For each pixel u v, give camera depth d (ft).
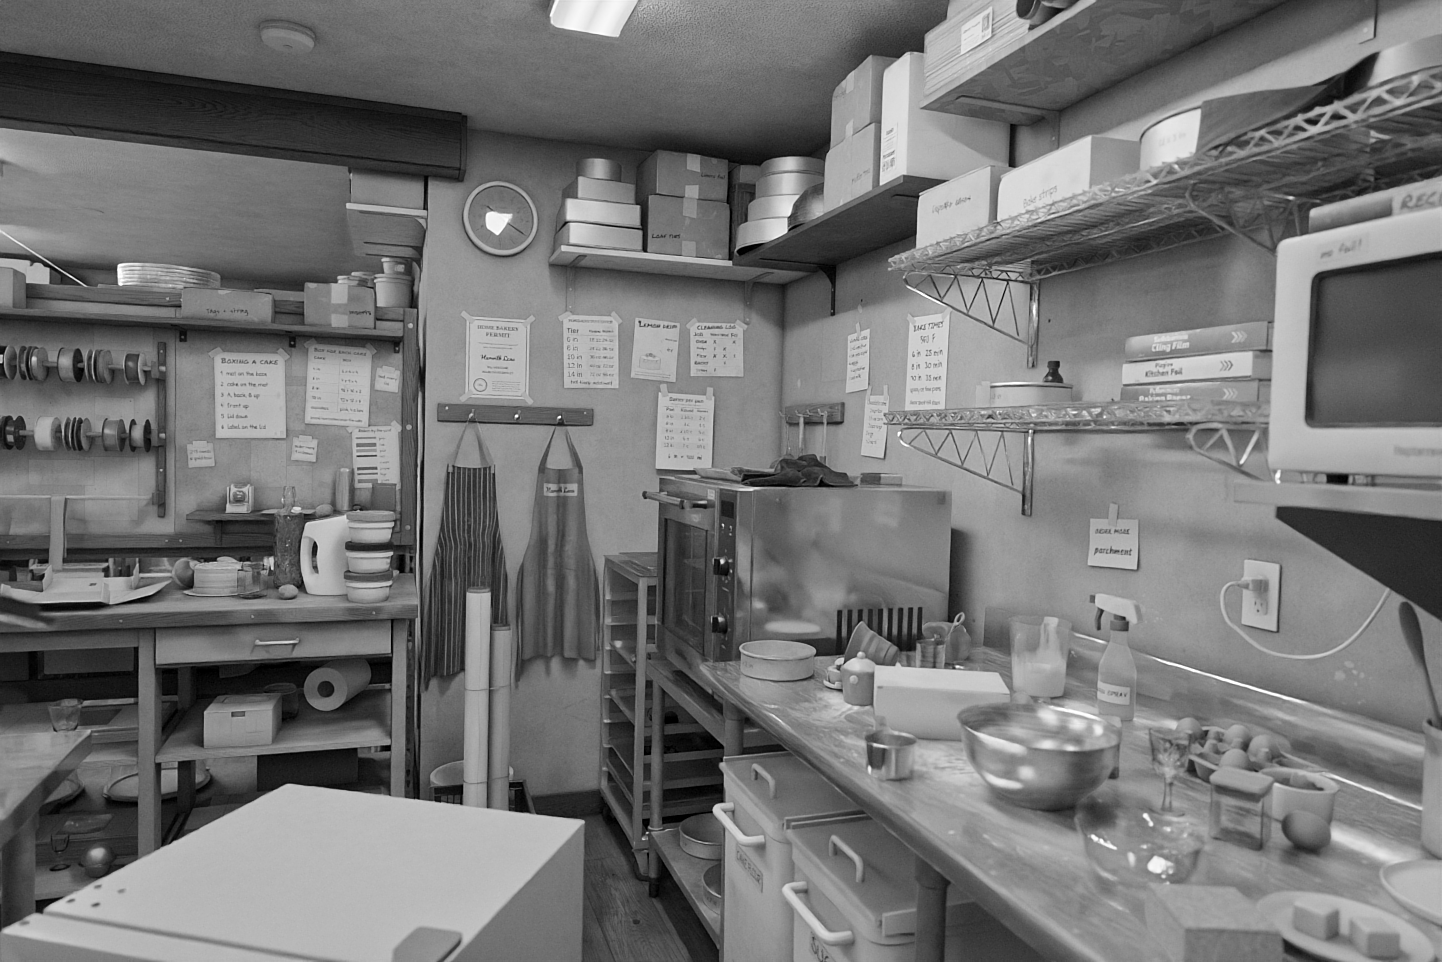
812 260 10.391
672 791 10.384
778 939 5.762
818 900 5.160
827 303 10.840
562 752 11.367
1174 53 5.998
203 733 9.065
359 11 7.776
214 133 9.464
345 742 8.919
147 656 8.333
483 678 9.269
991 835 3.957
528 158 10.927
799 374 11.561
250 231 16.599
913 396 9.011
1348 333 3.527
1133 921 3.265
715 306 11.748
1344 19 4.969
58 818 9.189
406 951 3.165
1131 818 4.179
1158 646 6.117
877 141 7.710
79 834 8.843
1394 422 3.361
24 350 9.346
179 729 9.166
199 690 10.323
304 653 8.706
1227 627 5.615
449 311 10.716
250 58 8.826
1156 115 6.188
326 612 8.660
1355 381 3.499
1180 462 5.965
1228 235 5.643
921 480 8.873
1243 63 5.558
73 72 9.052
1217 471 5.697
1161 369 5.806
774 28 7.891
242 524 10.315
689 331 11.653
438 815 4.375
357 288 10.108
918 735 5.235
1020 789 4.163
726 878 6.576
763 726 5.690
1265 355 5.194
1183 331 5.639
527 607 10.970
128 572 20.705
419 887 3.680
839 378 10.526
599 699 11.487
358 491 10.687
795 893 5.271
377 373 10.692
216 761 12.972
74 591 9.056
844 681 5.887
